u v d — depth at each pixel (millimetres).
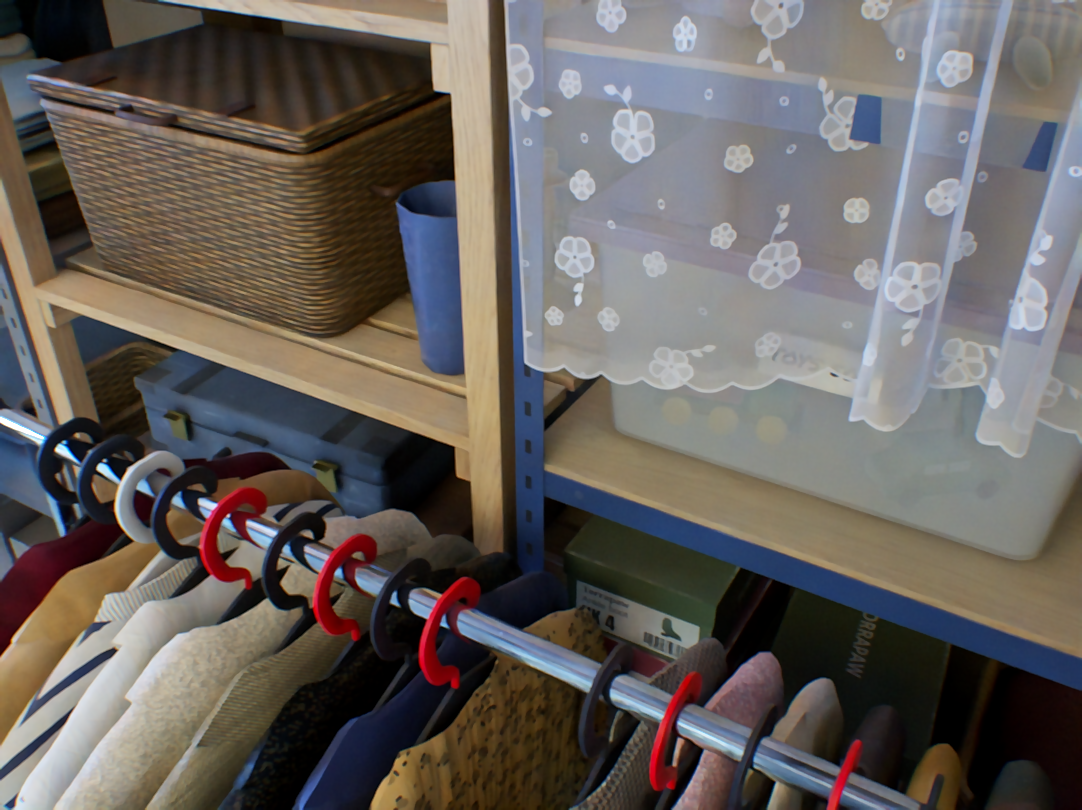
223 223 1349
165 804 794
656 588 1182
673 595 1174
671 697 705
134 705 848
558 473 1144
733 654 1276
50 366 1605
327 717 829
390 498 1495
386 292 1446
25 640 911
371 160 1317
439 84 972
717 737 681
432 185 1260
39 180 1604
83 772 820
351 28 993
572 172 1611
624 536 1250
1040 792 795
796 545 1031
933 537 1040
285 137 1207
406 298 1504
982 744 1397
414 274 1238
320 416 1535
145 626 897
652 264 888
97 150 1405
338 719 837
